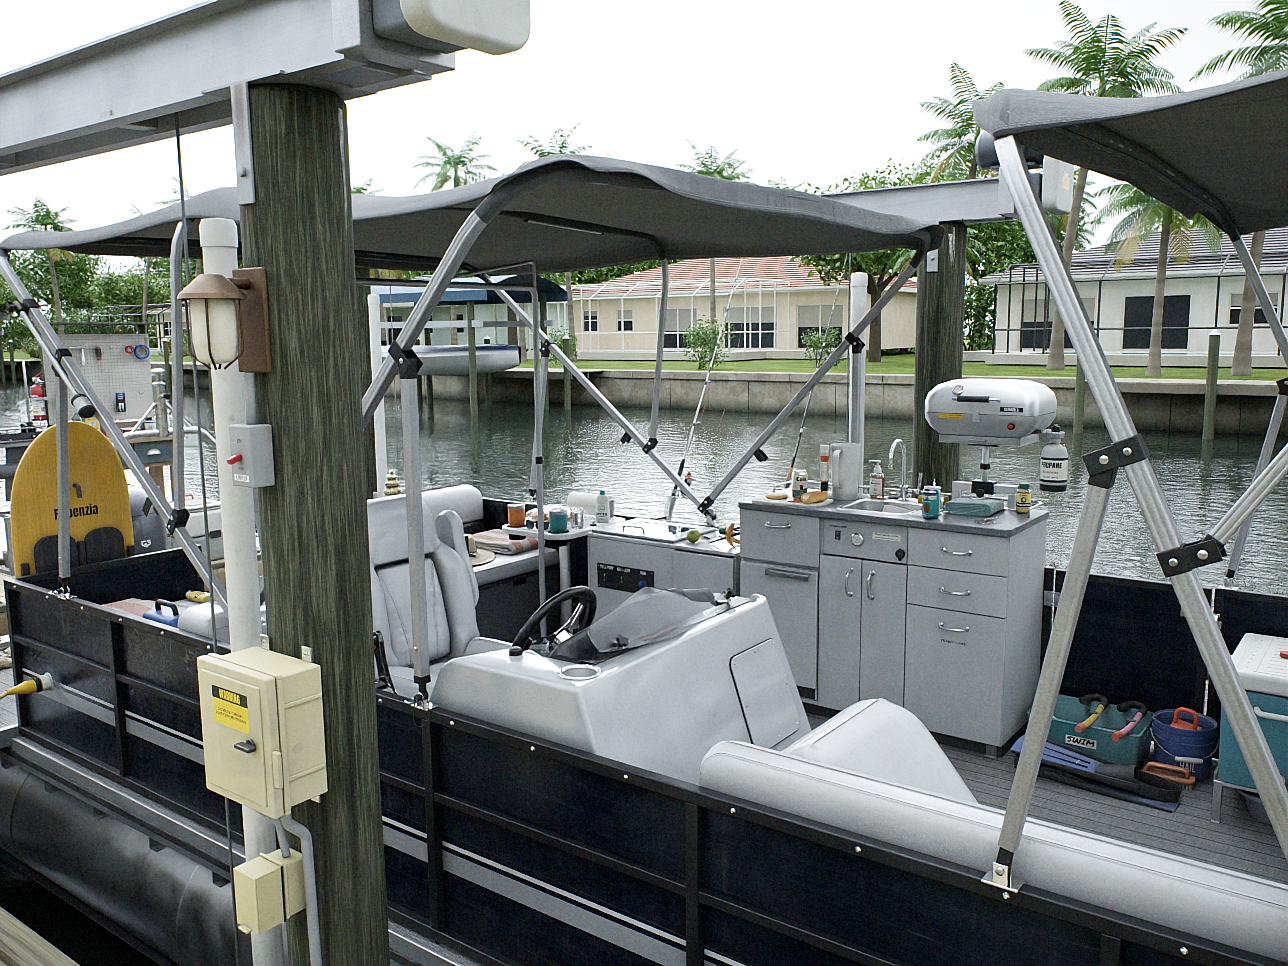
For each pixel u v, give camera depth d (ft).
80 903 14.516
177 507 10.877
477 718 8.738
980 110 5.824
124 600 14.702
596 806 7.940
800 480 14.494
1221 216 11.738
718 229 13.353
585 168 8.149
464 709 8.823
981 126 5.736
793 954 7.012
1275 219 11.504
